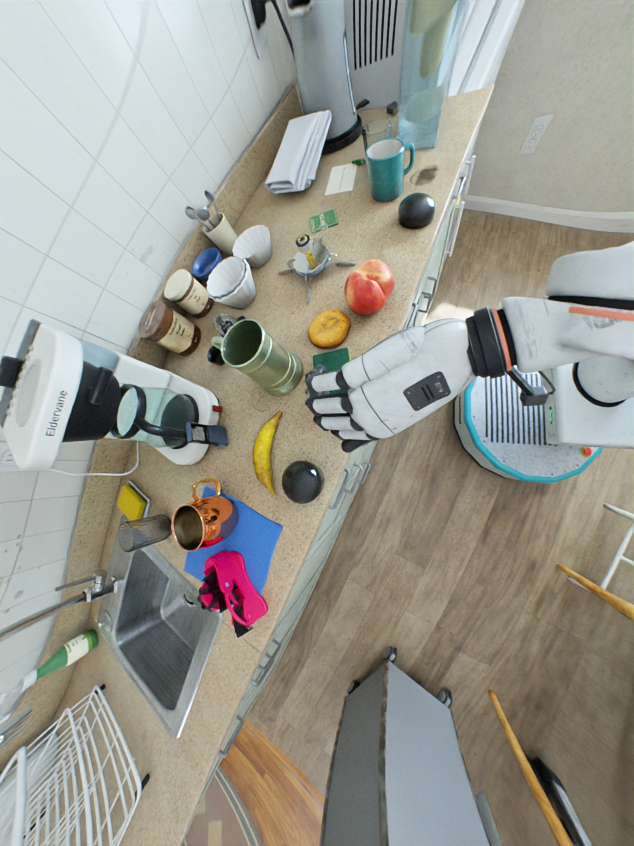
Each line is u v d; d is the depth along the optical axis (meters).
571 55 0.692
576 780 0.769
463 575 1.037
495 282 1.181
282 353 0.377
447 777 0.616
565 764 0.780
